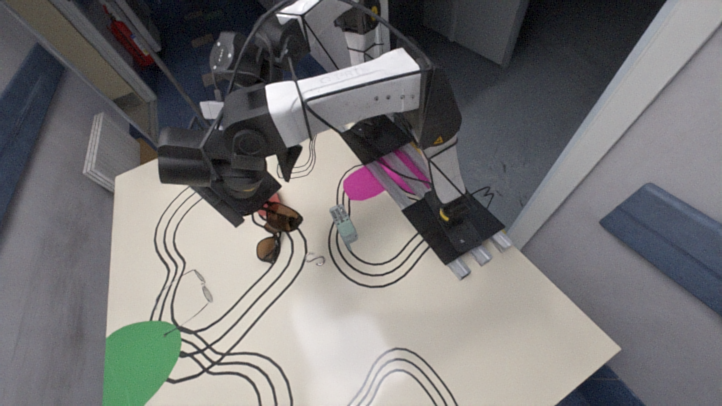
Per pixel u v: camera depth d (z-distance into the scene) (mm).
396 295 636
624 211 546
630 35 2360
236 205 426
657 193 482
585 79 2101
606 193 583
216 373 591
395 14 3279
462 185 531
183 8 4587
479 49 2433
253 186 364
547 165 1676
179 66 3256
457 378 528
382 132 894
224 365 598
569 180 636
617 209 558
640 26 2420
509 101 2072
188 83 2967
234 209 430
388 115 1610
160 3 4872
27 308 857
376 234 737
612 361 809
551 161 1690
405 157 889
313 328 618
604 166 560
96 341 1009
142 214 901
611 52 2256
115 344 659
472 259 661
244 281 709
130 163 1618
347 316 623
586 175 596
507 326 568
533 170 1669
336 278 680
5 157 1009
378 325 603
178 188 951
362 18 580
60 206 1149
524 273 625
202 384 582
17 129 1114
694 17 355
